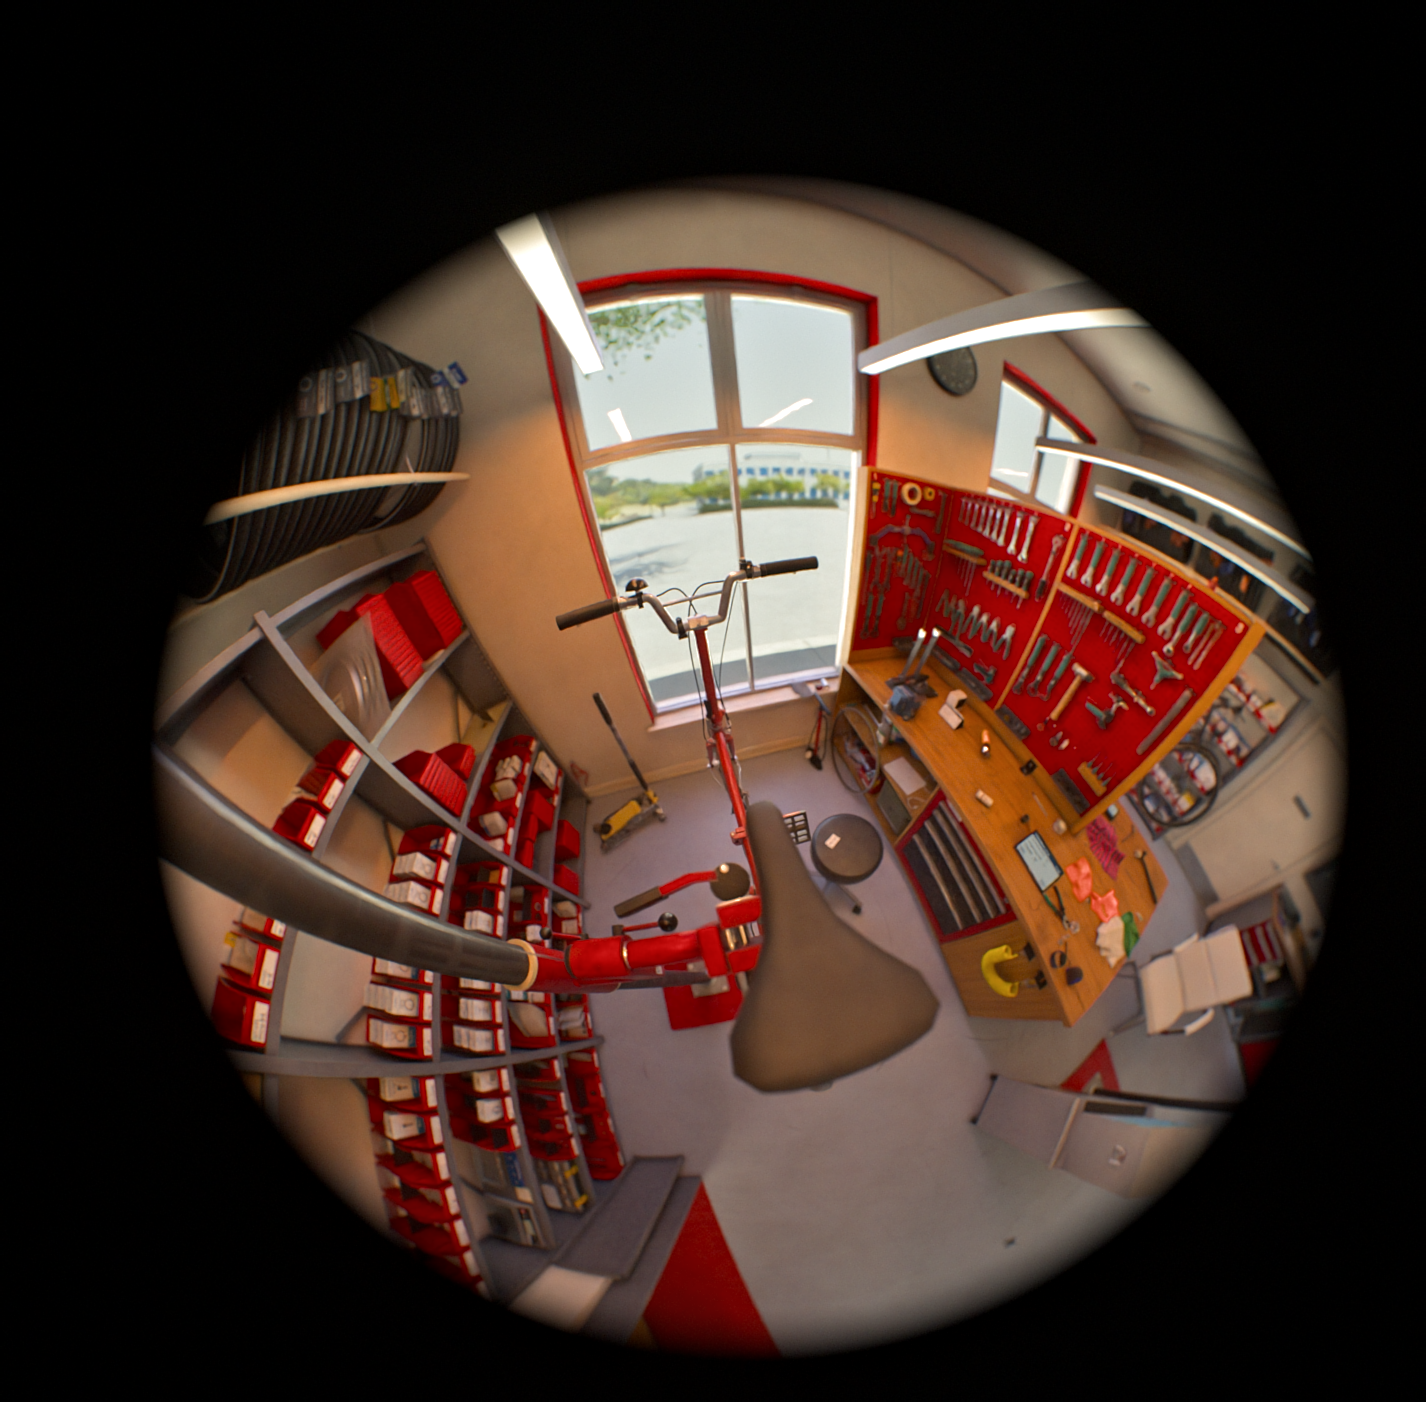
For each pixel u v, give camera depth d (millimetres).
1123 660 545
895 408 721
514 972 270
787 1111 937
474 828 1205
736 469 1011
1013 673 1154
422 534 623
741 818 817
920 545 1254
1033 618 925
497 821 1172
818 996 174
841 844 1354
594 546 1094
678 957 302
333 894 81
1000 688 1269
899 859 1772
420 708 949
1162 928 889
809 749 2517
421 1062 292
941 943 1377
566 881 1588
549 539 957
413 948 144
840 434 907
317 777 308
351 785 399
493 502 708
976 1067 899
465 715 1315
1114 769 694
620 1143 760
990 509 846
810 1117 900
